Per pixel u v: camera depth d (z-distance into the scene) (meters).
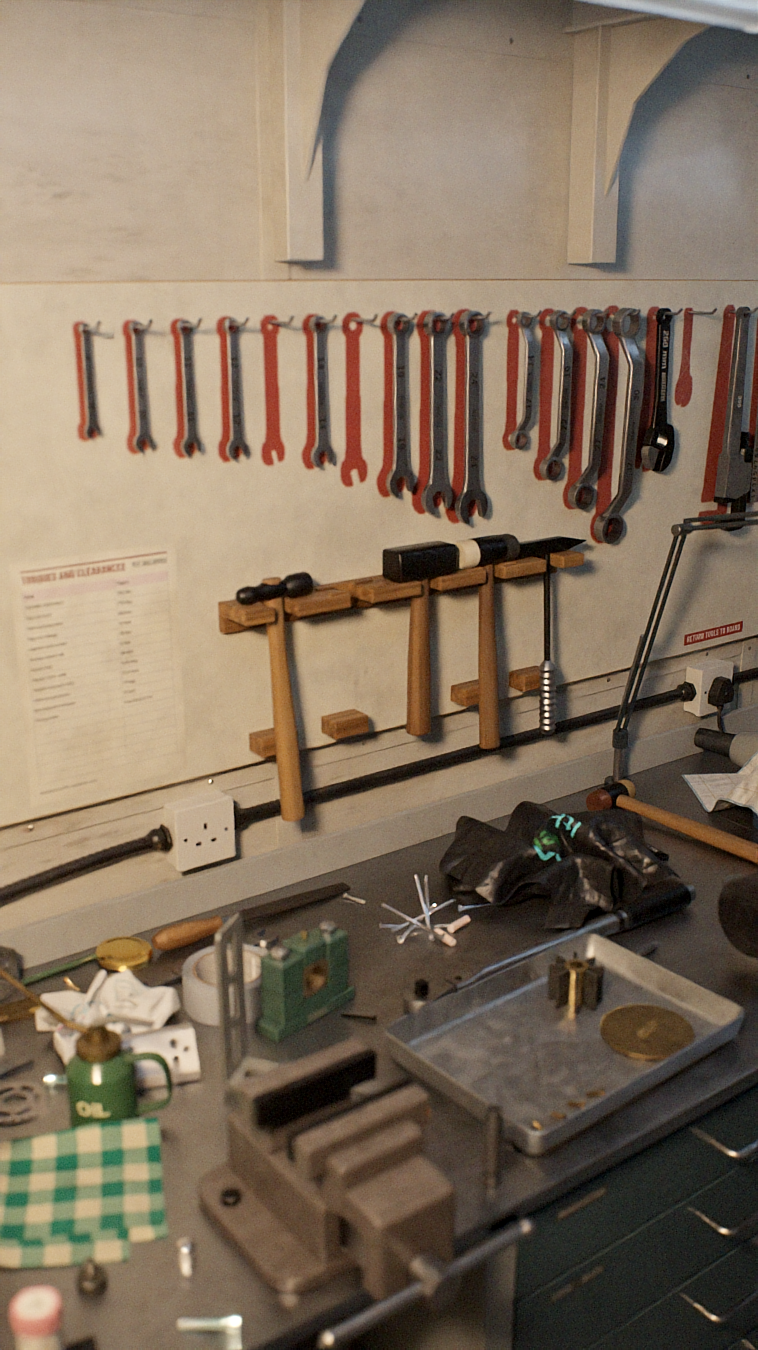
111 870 1.625
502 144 1.712
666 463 1.982
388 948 1.598
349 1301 1.049
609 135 1.719
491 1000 1.467
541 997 1.482
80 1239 1.104
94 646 1.509
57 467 1.428
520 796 2.002
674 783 2.115
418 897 1.730
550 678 1.903
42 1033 1.416
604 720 2.096
